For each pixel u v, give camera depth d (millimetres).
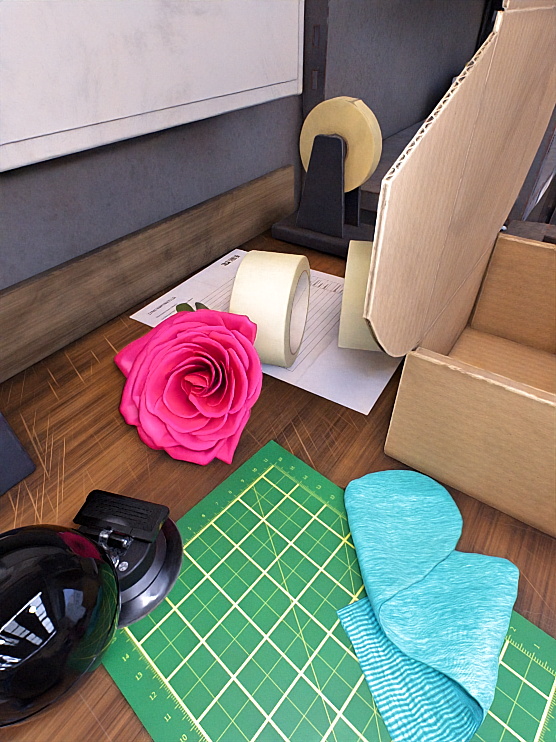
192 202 537
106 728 210
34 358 424
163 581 257
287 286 347
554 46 279
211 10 321
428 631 231
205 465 330
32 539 187
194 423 316
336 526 287
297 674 224
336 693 218
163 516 260
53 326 428
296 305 433
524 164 367
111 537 245
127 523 257
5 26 224
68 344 452
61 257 421
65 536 196
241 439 349
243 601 252
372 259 153
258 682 222
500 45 177
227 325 325
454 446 287
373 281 158
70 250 426
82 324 456
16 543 183
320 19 562
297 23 403
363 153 525
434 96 1077
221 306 504
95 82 271
